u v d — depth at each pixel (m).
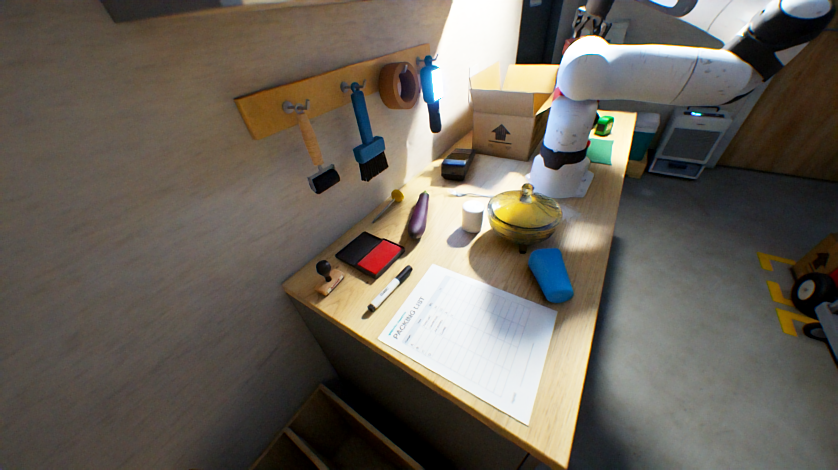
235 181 0.505
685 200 2.178
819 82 1.973
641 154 2.382
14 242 0.323
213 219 0.493
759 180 2.300
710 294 1.531
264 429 0.753
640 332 1.399
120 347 0.436
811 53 1.923
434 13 0.831
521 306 0.553
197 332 0.528
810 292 1.370
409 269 0.636
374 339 0.526
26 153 0.312
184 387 0.538
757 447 1.031
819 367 1.215
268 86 0.504
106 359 0.426
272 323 0.670
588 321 0.519
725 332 1.365
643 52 0.580
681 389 1.194
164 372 0.500
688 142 2.237
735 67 0.542
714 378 1.215
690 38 2.131
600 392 1.210
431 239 0.731
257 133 0.493
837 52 1.866
